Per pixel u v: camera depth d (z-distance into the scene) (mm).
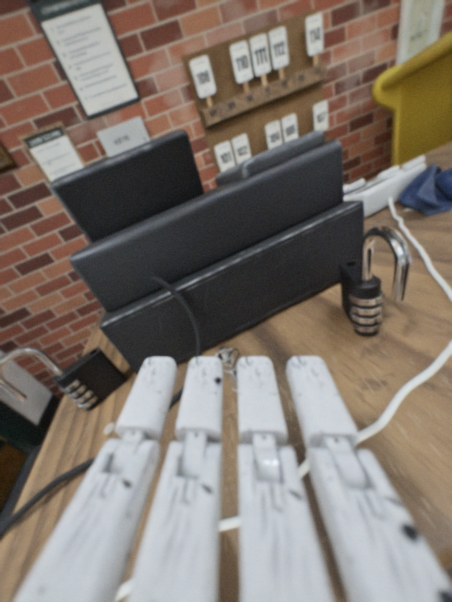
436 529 109
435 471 126
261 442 59
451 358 173
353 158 1711
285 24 1239
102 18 1034
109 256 220
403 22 1392
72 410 287
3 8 944
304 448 158
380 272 296
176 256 241
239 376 77
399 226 384
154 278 220
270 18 1218
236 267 246
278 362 231
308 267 277
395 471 132
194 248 243
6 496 1214
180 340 265
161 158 242
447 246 291
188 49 1171
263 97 1314
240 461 54
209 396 70
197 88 1209
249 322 286
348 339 223
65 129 1147
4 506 1194
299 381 72
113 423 243
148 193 258
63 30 1014
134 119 1163
